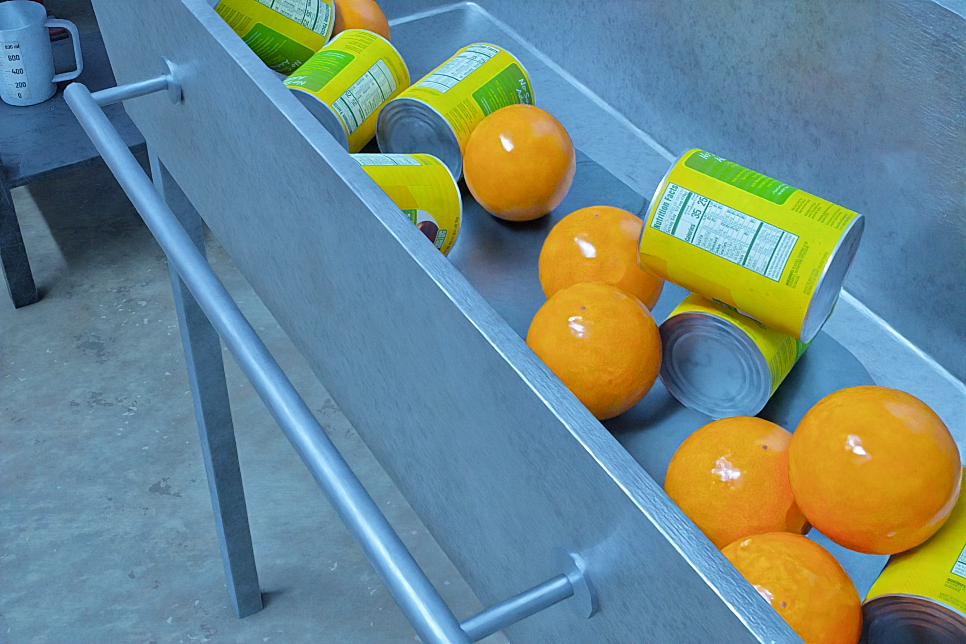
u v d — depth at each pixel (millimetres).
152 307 1899
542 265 796
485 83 935
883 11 772
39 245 2013
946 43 737
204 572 1521
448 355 554
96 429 1702
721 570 415
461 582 1514
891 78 780
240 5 932
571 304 724
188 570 1523
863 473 577
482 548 627
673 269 707
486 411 539
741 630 403
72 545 1549
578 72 1069
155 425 1709
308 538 1563
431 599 505
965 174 749
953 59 736
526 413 497
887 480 575
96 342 1837
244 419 1720
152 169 1099
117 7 902
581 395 721
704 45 923
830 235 666
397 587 512
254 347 618
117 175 741
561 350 717
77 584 1504
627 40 1000
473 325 511
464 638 491
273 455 1670
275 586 1506
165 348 1828
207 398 1251
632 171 971
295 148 637
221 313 639
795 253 668
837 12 804
